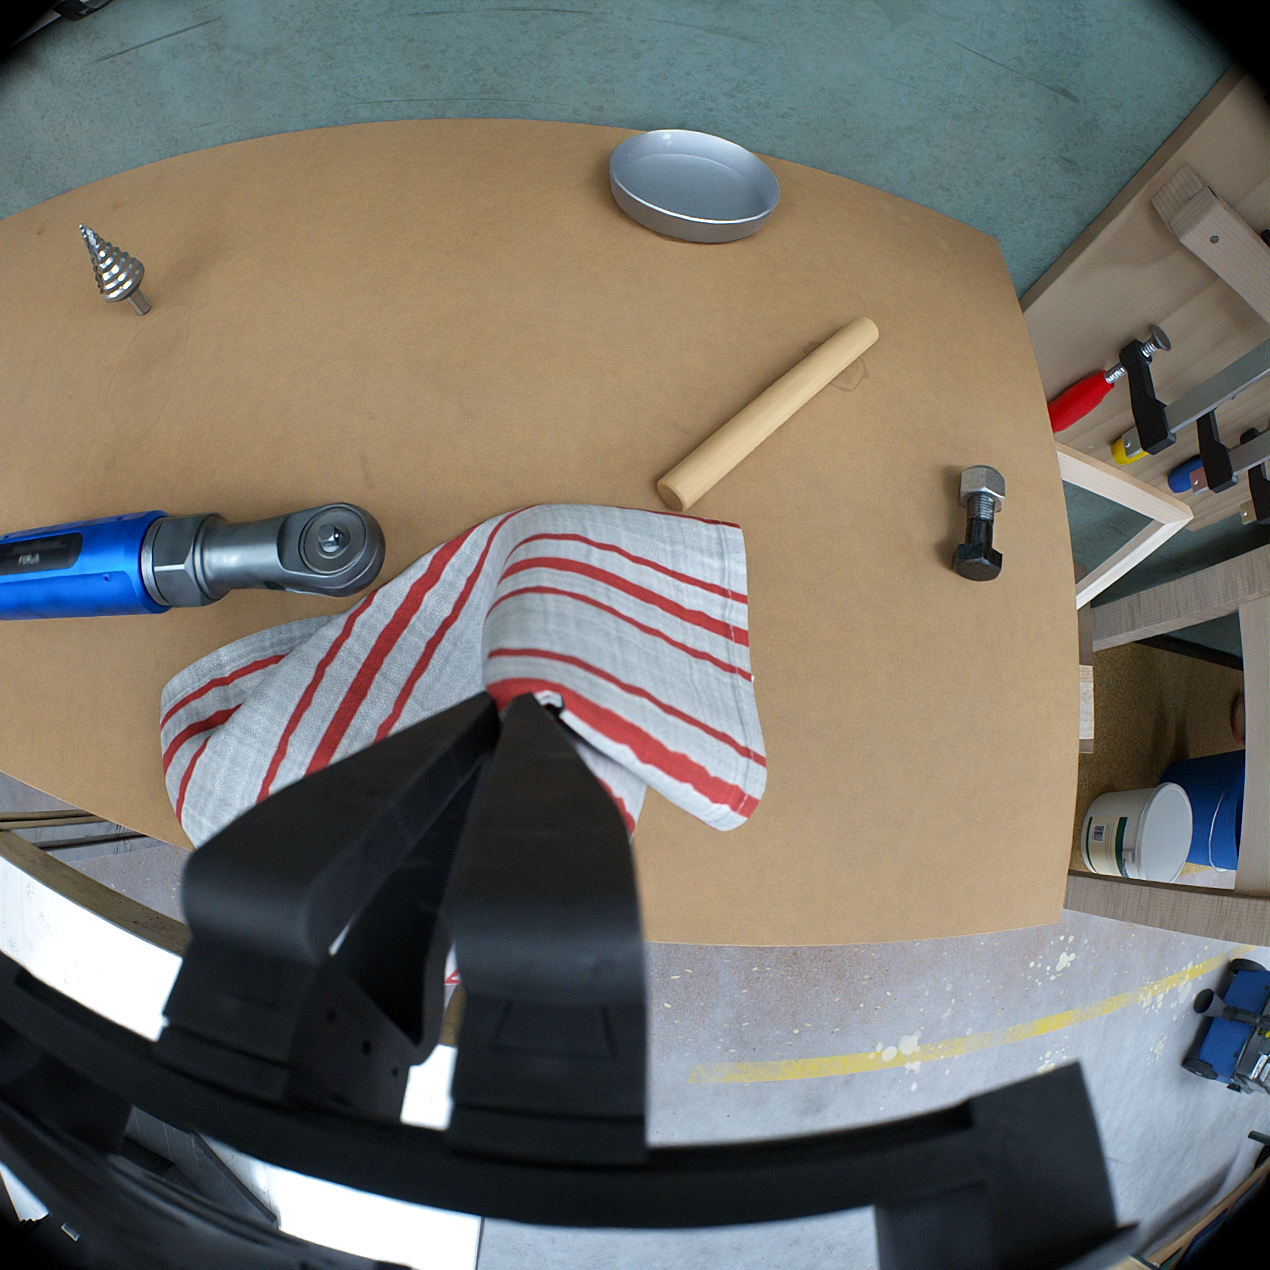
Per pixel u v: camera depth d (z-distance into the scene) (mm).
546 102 278
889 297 283
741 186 286
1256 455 285
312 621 218
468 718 106
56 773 192
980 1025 1016
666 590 202
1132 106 159
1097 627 858
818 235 287
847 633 240
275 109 256
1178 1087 990
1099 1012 1036
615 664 152
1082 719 708
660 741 145
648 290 265
